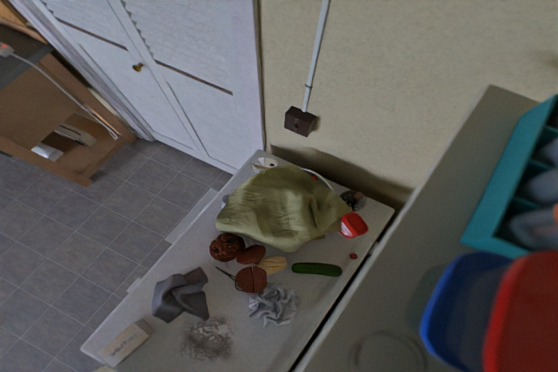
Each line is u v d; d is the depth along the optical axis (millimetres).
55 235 1847
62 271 1780
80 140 1783
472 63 472
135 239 1849
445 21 431
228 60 795
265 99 864
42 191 1934
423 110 616
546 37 392
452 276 241
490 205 307
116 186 1955
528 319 166
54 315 1704
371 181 1052
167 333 924
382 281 307
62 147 1884
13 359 1630
